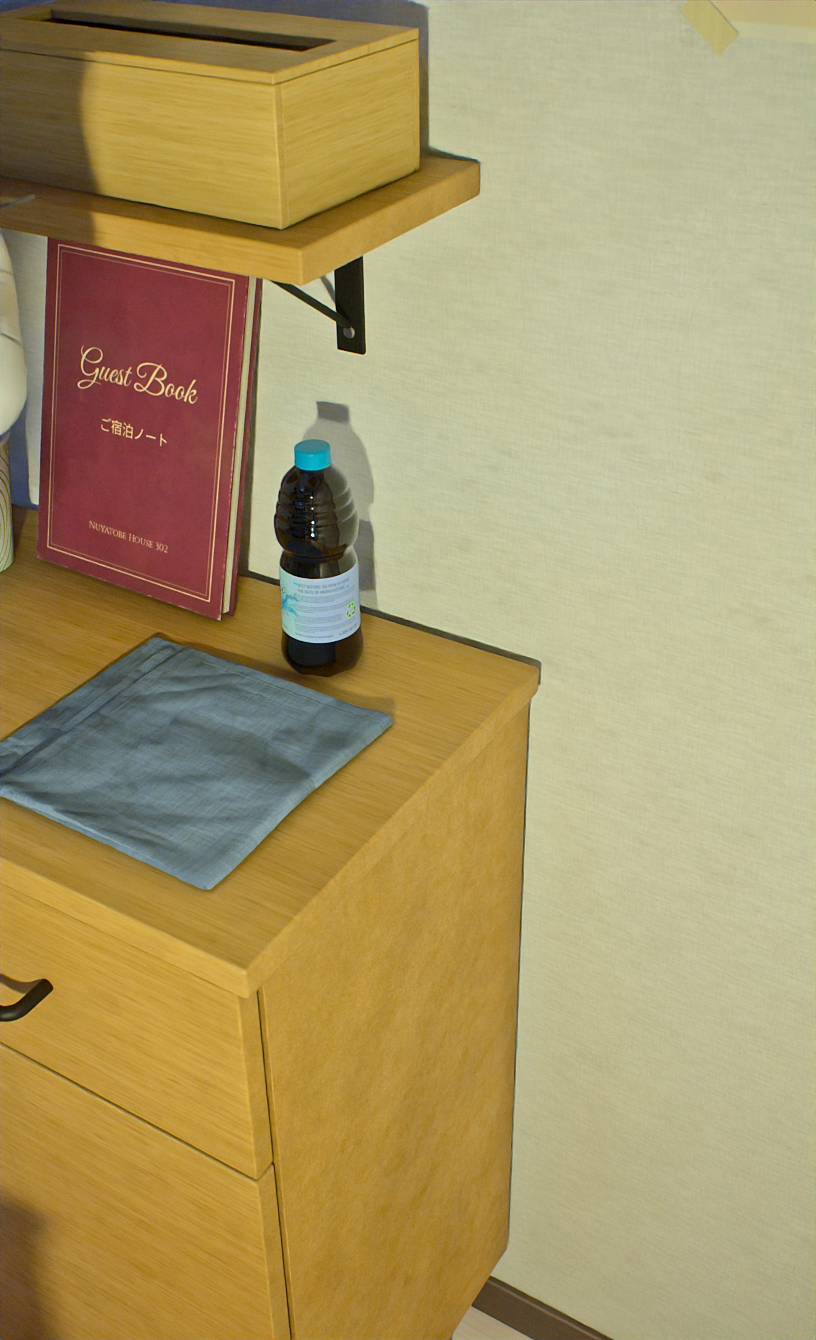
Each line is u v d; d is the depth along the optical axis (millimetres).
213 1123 909
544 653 1056
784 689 962
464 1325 1498
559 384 942
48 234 849
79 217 830
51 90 832
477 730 987
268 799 917
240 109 764
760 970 1091
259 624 1102
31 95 842
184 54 786
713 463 910
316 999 907
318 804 924
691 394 895
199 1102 906
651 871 1102
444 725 991
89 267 1082
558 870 1154
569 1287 1419
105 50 800
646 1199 1292
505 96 866
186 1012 864
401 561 1087
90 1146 1016
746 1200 1222
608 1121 1268
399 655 1063
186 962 830
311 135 783
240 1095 876
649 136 831
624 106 831
